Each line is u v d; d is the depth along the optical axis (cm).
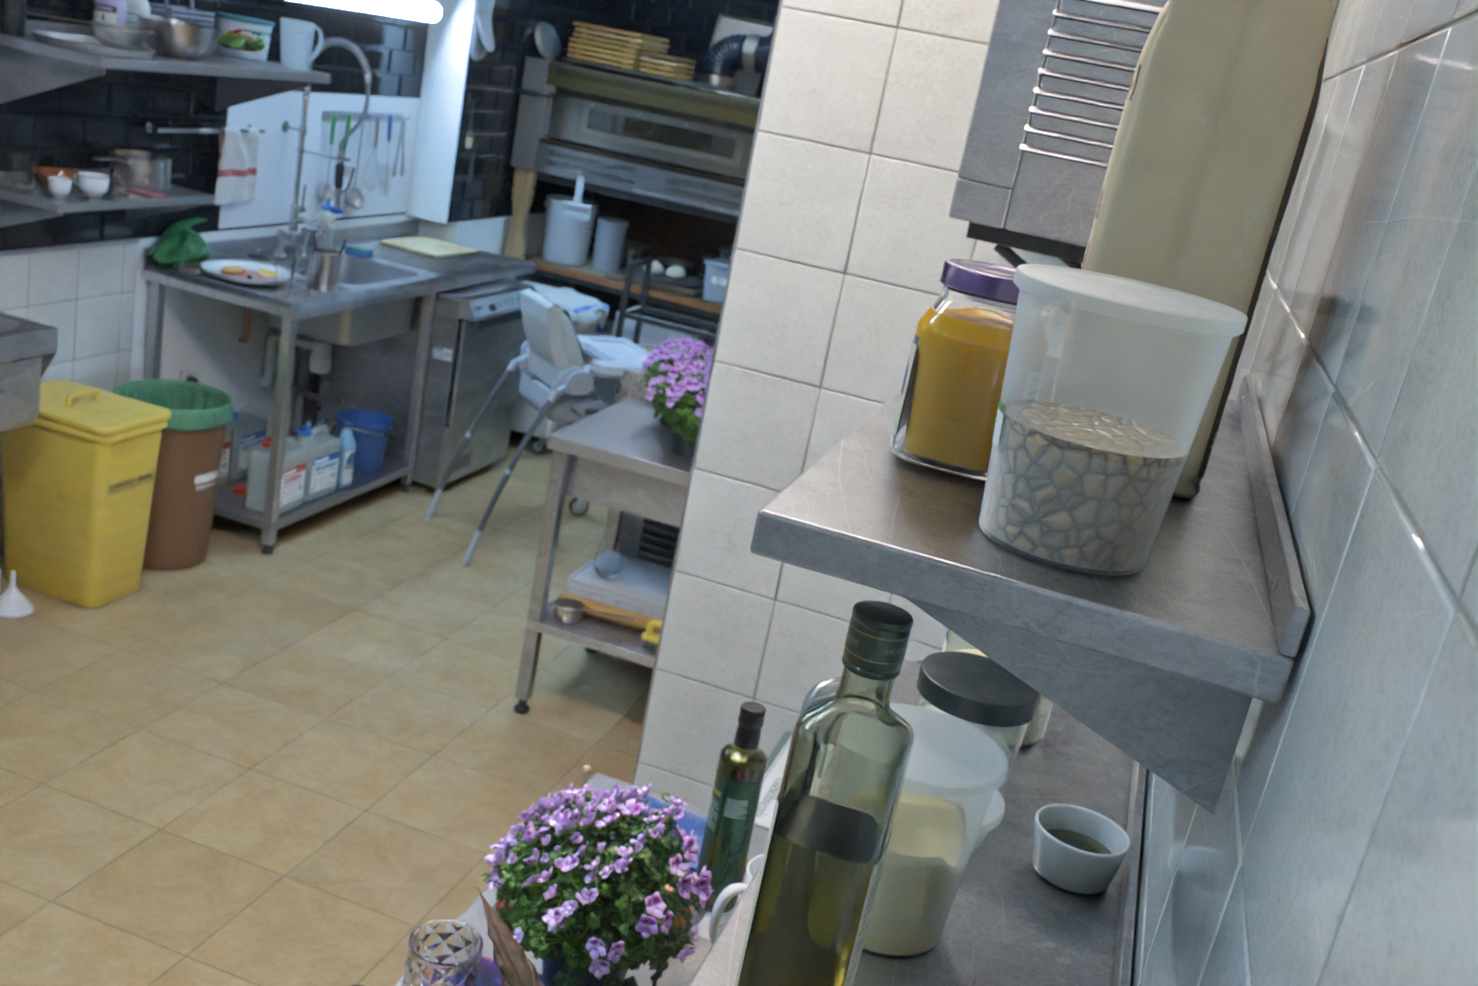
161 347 483.7
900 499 78.8
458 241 636.4
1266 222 84.9
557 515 392.2
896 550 70.5
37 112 412.6
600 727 411.5
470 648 445.6
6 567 428.4
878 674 75.6
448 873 329.2
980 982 95.1
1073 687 78.4
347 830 338.1
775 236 239.9
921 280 234.1
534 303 512.6
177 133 471.5
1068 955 100.1
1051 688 78.8
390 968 293.6
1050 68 166.6
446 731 392.5
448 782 367.2
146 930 290.8
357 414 560.6
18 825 316.2
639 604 411.2
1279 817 60.6
